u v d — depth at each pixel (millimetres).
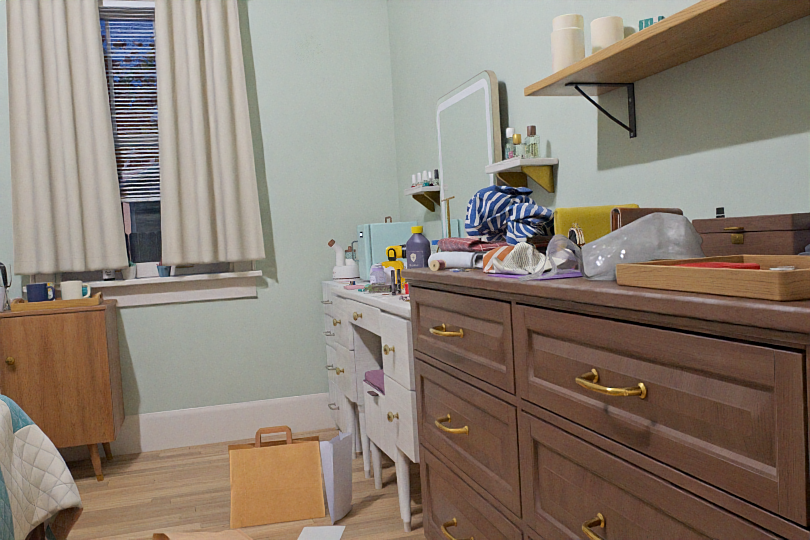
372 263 3236
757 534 739
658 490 902
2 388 2863
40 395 2902
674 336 850
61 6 3135
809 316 637
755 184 1357
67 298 2987
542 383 1203
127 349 3403
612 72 1576
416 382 1919
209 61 3394
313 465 2512
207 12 3372
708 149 1475
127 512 2631
